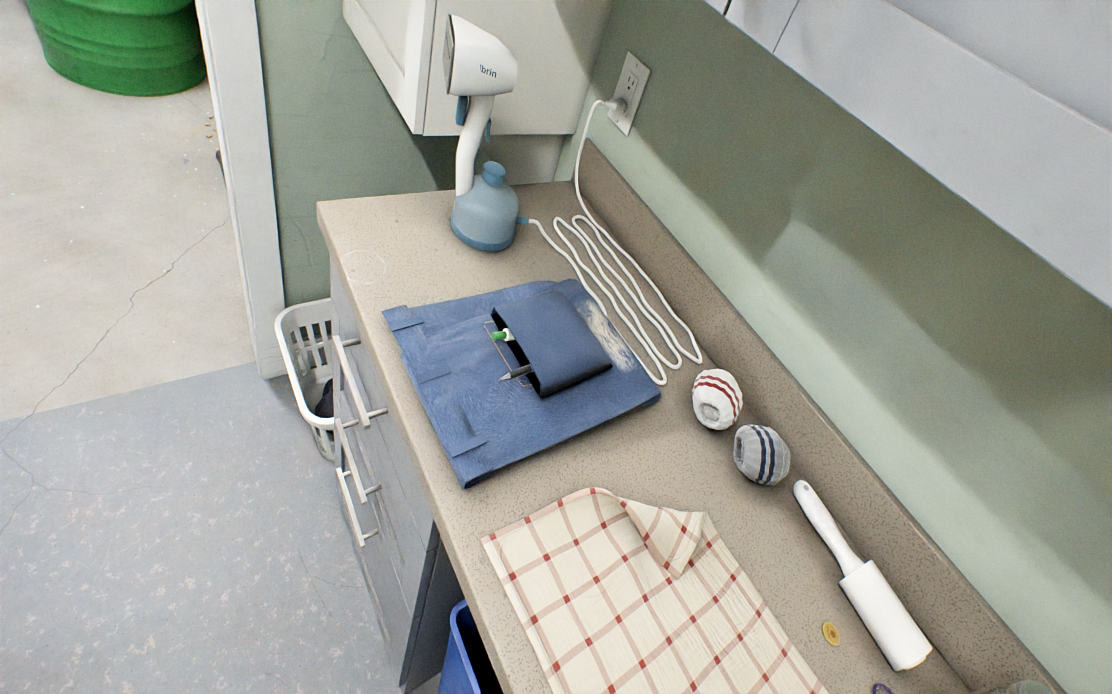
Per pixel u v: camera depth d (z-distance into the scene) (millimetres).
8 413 1313
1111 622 536
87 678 1060
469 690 822
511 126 994
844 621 646
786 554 681
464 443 596
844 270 692
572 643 521
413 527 748
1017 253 542
